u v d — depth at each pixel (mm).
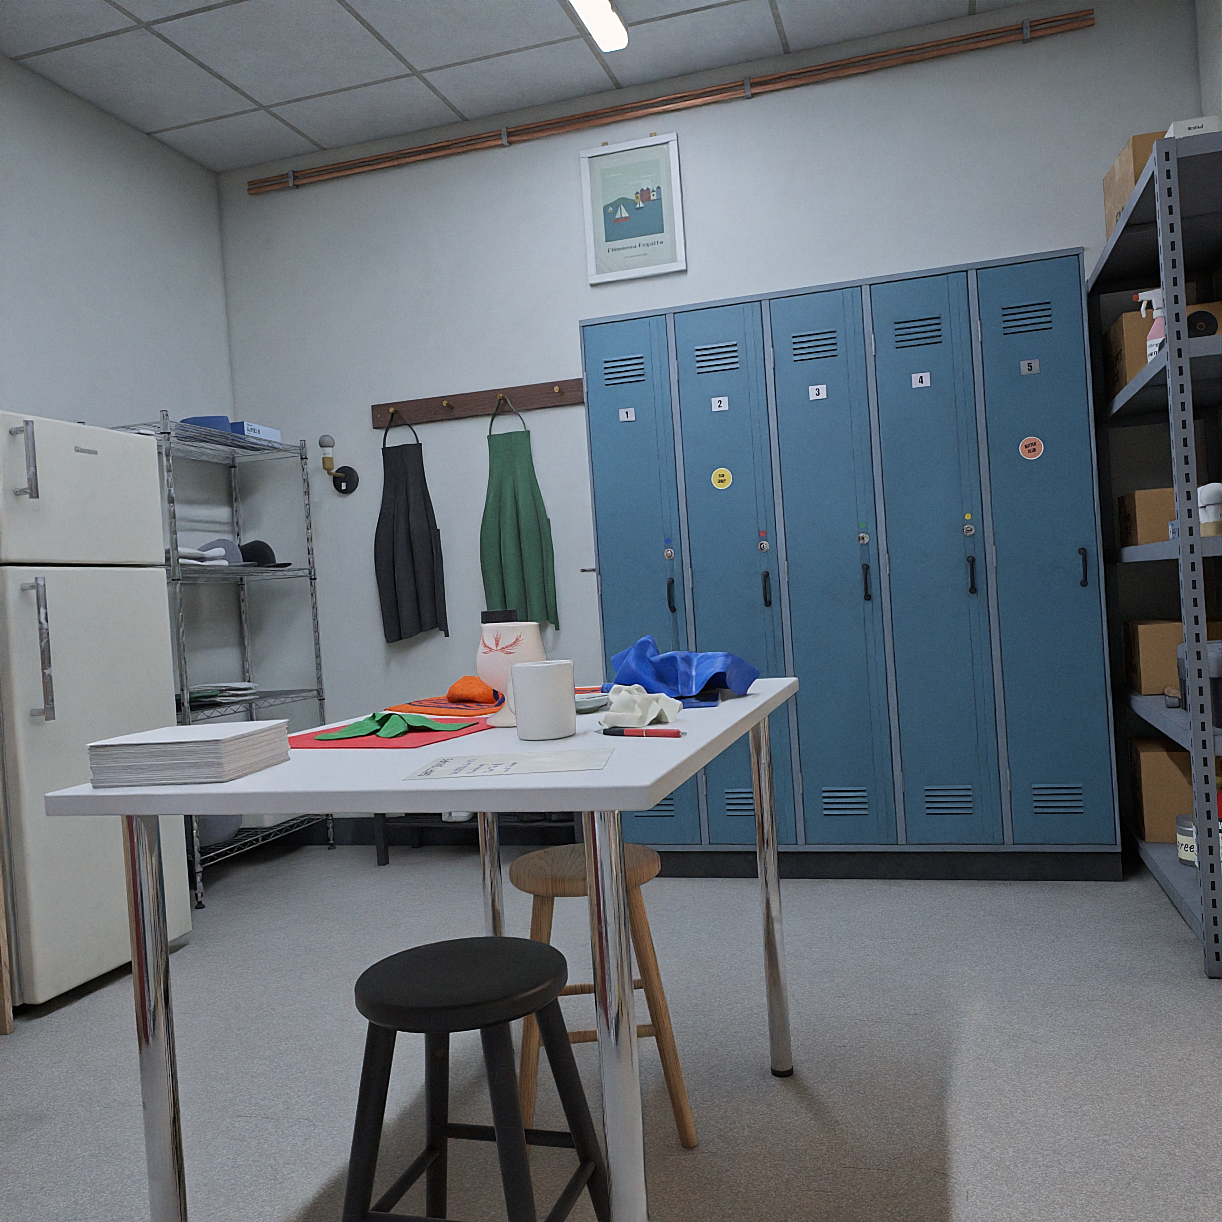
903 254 3607
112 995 2696
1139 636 3082
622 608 3451
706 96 3747
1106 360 3308
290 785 1141
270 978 2742
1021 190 3497
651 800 1007
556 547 3987
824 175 3673
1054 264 3057
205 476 4171
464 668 4107
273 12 3232
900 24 3552
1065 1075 1926
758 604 3326
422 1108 1969
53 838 2609
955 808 3177
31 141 3451
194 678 4037
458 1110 1951
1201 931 2372
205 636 4112
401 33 3398
